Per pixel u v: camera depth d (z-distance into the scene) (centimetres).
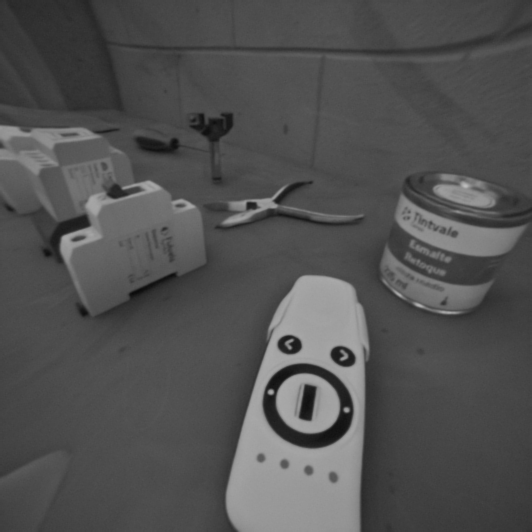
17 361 15.5
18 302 18.9
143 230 18.2
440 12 31.7
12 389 14.3
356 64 38.7
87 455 12.0
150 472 11.5
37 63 81.2
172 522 10.5
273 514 9.1
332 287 18.5
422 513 11.0
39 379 14.6
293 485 9.7
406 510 11.0
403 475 11.8
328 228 28.9
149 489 11.1
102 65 84.2
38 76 86.0
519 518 11.6
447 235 16.7
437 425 13.4
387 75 36.7
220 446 12.4
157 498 10.9
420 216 17.5
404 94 36.2
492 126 31.6
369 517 10.7
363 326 15.8
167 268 20.7
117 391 14.2
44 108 97.6
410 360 16.5
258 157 47.8
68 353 15.9
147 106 80.8
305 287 18.4
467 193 18.9
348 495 9.6
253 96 53.3
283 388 12.5
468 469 12.2
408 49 34.1
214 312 18.9
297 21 42.0
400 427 13.3
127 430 12.7
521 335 18.3
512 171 31.9
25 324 17.5
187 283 21.2
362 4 35.9
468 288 18.1
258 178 39.8
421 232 17.8
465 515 11.2
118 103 90.6
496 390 15.1
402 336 17.9
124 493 11.1
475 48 30.8
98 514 10.8
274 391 12.4
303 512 9.1
